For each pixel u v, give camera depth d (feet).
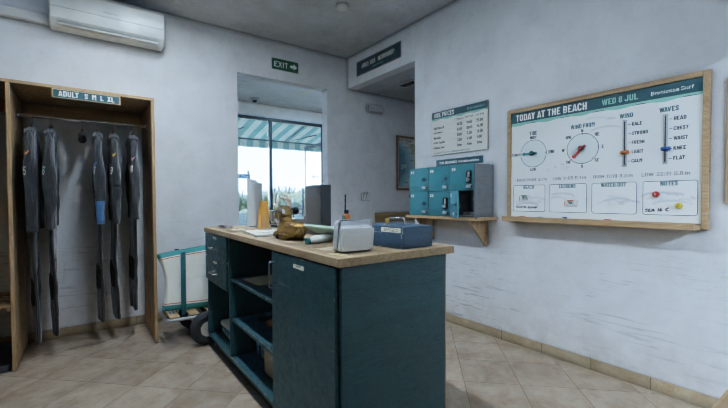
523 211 9.365
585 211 8.202
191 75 12.137
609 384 7.575
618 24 7.695
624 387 7.453
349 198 15.763
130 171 9.432
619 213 7.680
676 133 6.918
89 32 10.233
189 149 12.136
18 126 9.134
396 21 12.301
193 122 12.193
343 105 15.520
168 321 9.410
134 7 10.684
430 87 11.895
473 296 10.705
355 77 15.164
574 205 8.365
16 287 8.442
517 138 9.461
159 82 11.610
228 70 12.811
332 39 13.672
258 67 13.415
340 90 15.424
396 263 5.023
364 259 4.670
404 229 5.221
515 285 9.648
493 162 10.106
